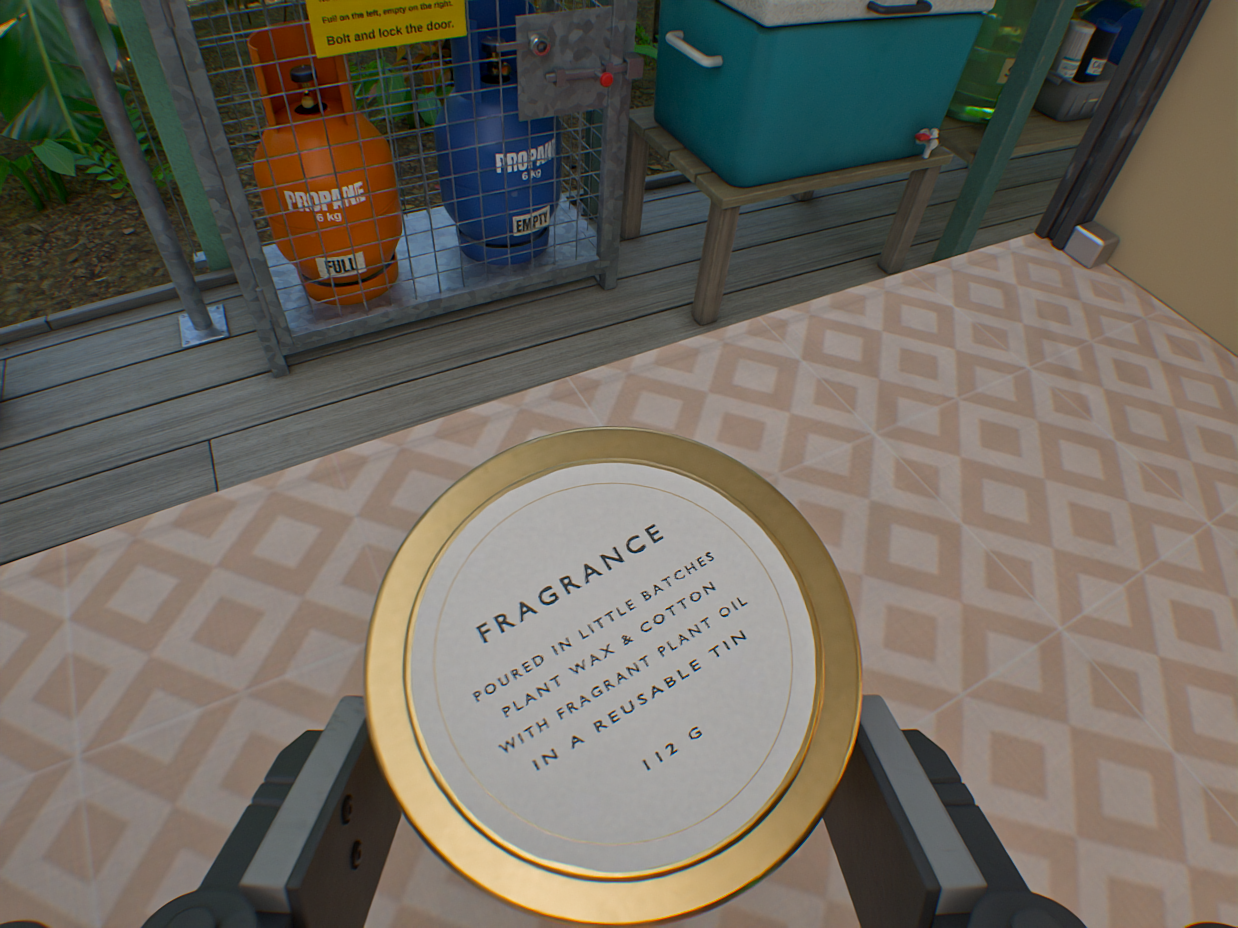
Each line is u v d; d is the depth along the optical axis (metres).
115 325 1.537
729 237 1.443
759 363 0.317
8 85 2.024
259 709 0.208
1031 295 0.363
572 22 1.175
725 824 0.084
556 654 0.092
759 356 0.320
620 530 0.098
